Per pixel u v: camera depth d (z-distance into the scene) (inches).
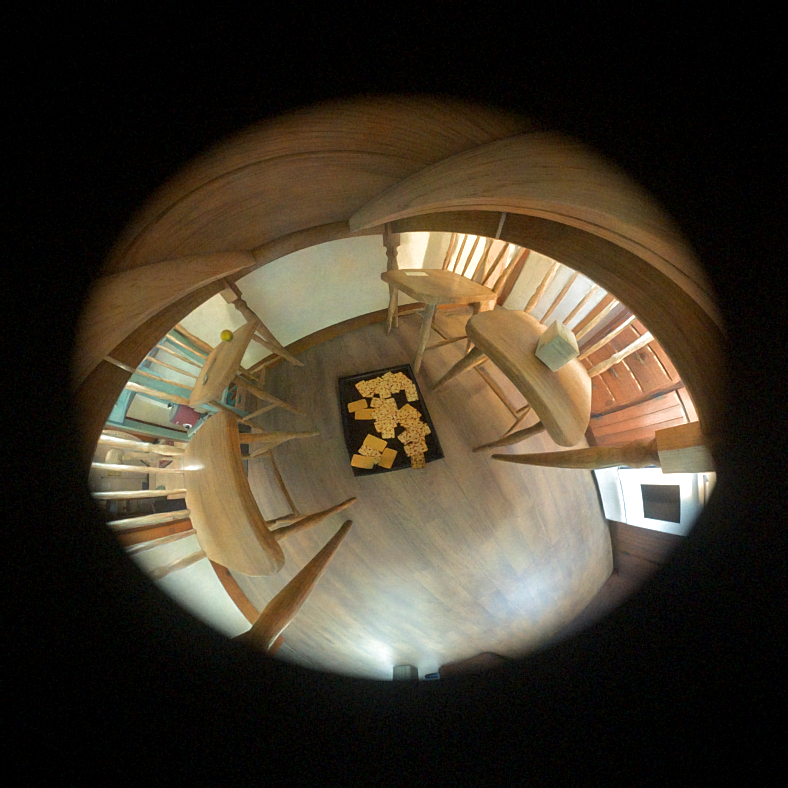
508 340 8.75
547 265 17.34
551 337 6.34
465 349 28.59
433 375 27.53
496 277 28.91
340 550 9.66
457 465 19.05
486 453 19.67
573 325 21.79
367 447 20.16
